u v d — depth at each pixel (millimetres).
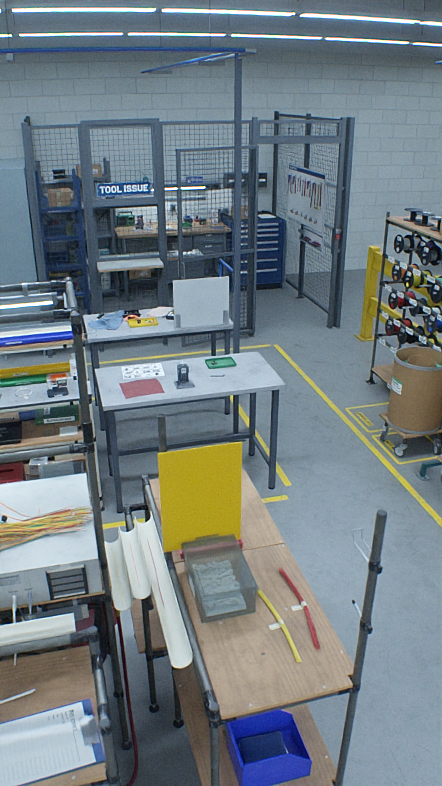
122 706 2595
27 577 1982
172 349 6988
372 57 8698
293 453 5005
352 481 4644
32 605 2041
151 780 2585
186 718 2428
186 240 6434
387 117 9137
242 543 2479
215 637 2081
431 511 4302
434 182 9786
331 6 5234
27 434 4072
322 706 2920
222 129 8610
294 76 8545
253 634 2092
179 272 6531
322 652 2019
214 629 2112
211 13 5190
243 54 4346
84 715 1852
